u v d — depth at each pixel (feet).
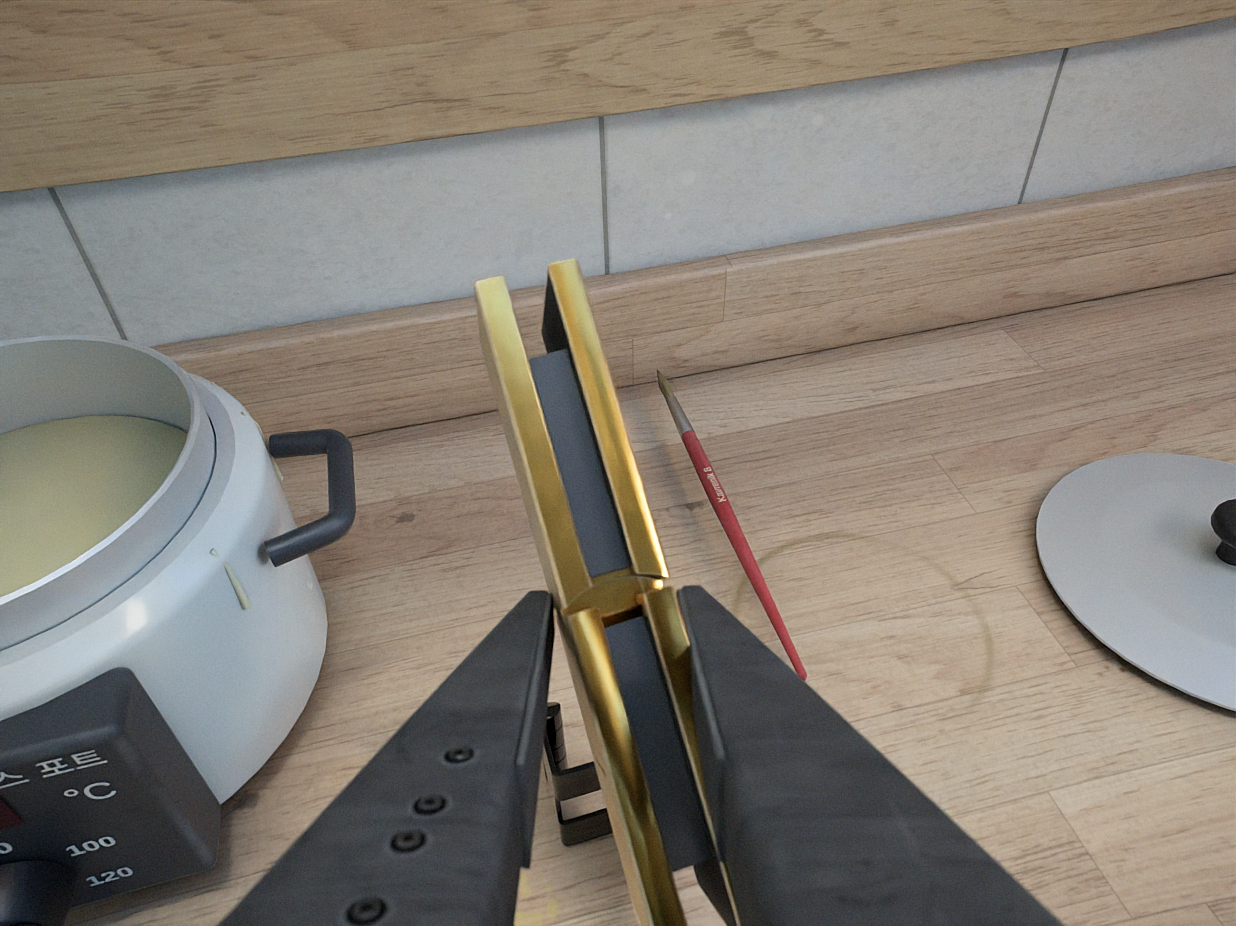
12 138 1.233
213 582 0.984
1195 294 1.914
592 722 0.533
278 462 1.637
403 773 0.394
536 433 0.538
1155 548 1.355
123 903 1.081
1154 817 1.112
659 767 0.527
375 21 1.243
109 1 1.159
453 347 1.601
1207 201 1.808
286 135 1.310
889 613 1.343
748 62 1.405
